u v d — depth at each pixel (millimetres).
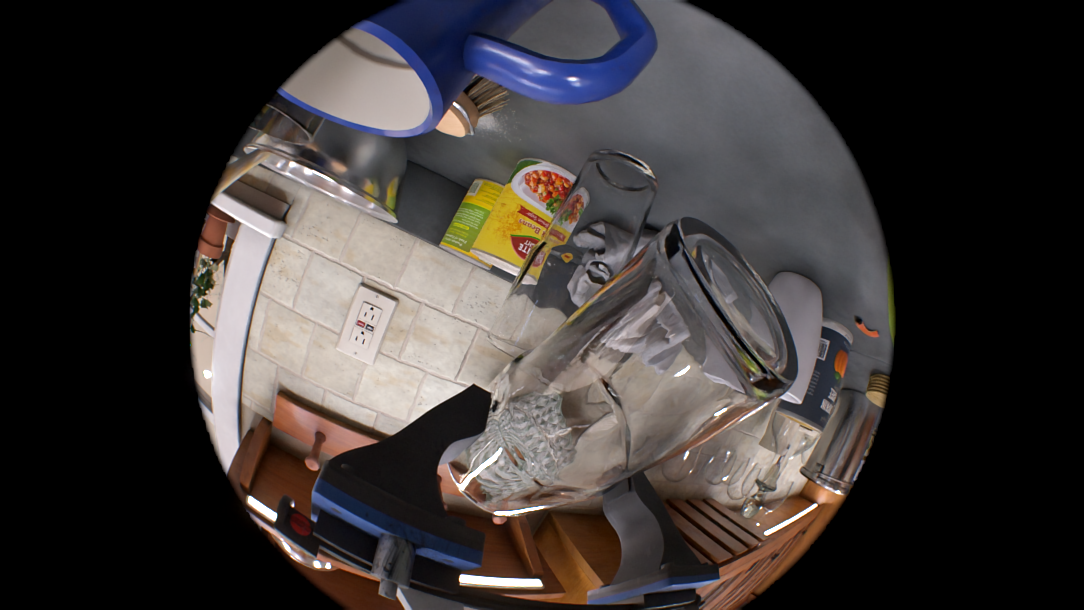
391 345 501
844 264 162
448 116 169
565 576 523
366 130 94
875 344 205
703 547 548
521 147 281
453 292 524
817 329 212
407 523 61
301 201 401
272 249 401
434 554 61
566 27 111
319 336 453
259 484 310
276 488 340
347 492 57
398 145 274
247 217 323
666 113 152
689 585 90
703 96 121
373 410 505
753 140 130
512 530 589
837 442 377
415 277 497
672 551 112
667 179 224
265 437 393
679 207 257
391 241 473
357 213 444
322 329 453
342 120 90
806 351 208
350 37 67
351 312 463
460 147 333
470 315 540
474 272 530
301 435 441
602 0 60
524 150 285
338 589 409
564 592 454
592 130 207
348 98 87
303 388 451
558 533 609
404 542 57
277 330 420
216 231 311
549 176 289
